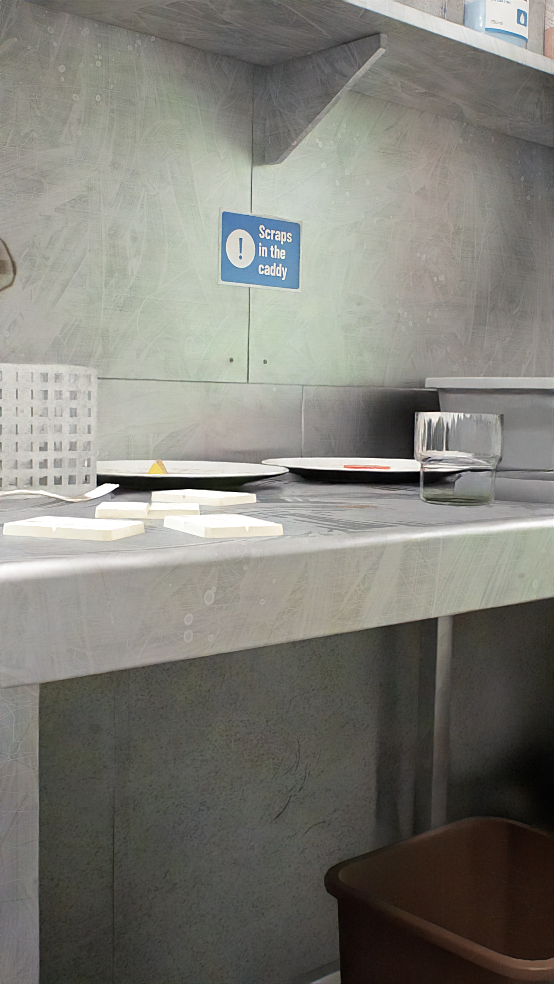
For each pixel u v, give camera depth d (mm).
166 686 1521
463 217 1852
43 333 1359
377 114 1705
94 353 1407
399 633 1823
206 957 1600
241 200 1544
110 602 612
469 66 1529
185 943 1573
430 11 1767
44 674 588
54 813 1418
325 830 1742
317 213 1638
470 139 1851
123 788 1484
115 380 1403
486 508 1067
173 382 1461
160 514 913
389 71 1561
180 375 1497
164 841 1537
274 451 1583
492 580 831
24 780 631
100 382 1388
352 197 1682
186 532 820
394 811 1845
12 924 632
